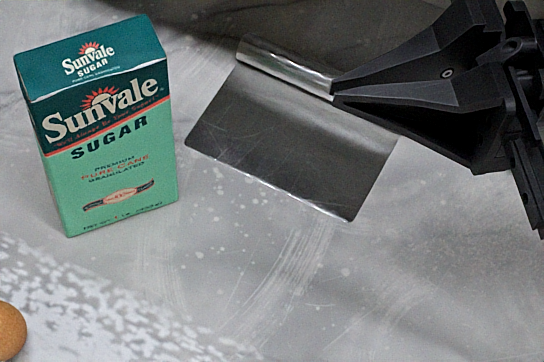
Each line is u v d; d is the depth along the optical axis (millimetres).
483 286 759
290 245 770
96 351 720
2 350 682
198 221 778
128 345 724
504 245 778
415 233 780
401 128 512
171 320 735
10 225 769
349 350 729
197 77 847
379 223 783
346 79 500
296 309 743
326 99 841
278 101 837
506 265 769
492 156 503
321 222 781
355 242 774
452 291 756
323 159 810
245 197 790
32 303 736
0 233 765
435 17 892
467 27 497
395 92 494
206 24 877
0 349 681
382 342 733
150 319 735
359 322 740
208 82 845
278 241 772
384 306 747
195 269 757
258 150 811
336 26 882
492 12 509
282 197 791
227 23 878
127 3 886
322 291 752
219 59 858
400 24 886
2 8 877
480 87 482
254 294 748
